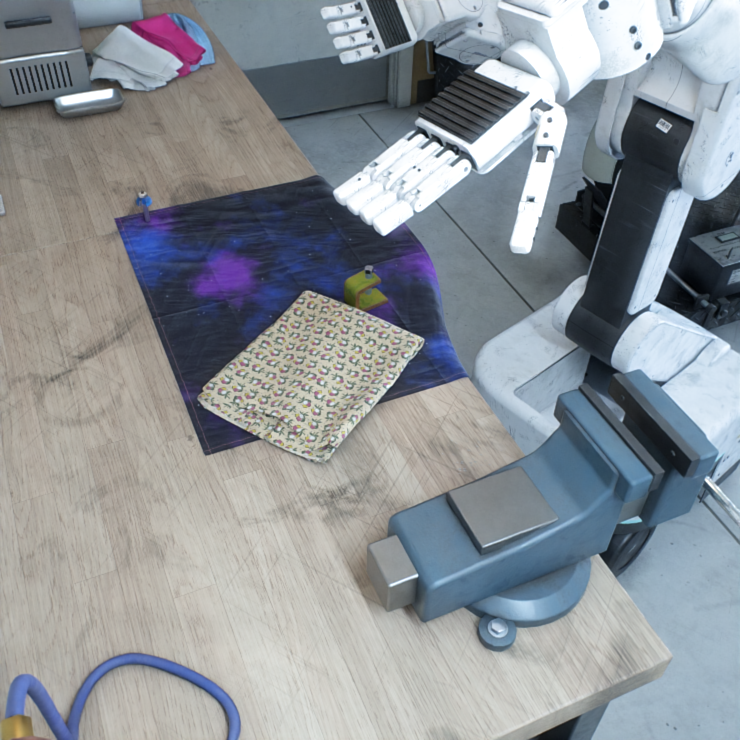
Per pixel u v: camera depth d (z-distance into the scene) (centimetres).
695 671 175.8
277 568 87.6
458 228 292.0
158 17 176.3
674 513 88.3
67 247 127.4
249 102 163.1
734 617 185.2
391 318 117.0
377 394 103.3
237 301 118.8
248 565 87.7
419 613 80.6
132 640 81.4
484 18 128.2
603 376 208.5
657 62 135.1
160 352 111.0
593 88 374.0
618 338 162.3
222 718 76.1
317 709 76.9
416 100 358.9
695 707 170.2
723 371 187.2
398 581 77.4
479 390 186.0
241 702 77.2
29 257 125.4
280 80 332.8
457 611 84.4
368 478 96.5
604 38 64.7
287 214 135.1
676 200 145.2
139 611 83.6
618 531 177.0
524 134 64.2
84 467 96.7
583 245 264.6
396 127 343.7
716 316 237.8
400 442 100.6
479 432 102.1
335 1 321.0
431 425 102.7
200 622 82.9
